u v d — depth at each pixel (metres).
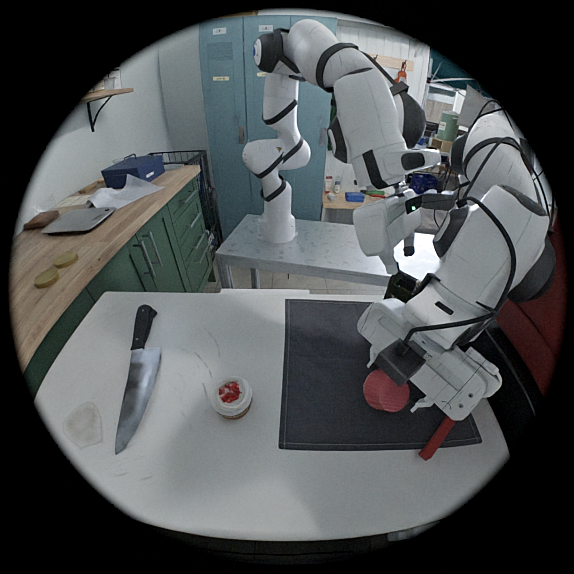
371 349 0.395
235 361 0.464
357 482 0.312
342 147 0.403
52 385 0.395
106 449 0.326
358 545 0.762
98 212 0.828
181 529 0.259
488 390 0.269
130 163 1.124
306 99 1.599
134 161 1.156
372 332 0.382
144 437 0.348
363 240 0.351
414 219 0.430
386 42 1.609
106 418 0.364
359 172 0.371
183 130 2.083
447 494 0.288
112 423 0.359
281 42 0.500
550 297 0.351
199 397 0.406
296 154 0.837
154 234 1.037
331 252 0.979
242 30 1.303
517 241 0.213
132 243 0.864
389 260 0.380
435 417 0.380
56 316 0.494
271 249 0.988
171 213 1.178
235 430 0.366
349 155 0.420
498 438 0.342
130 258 0.867
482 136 0.382
